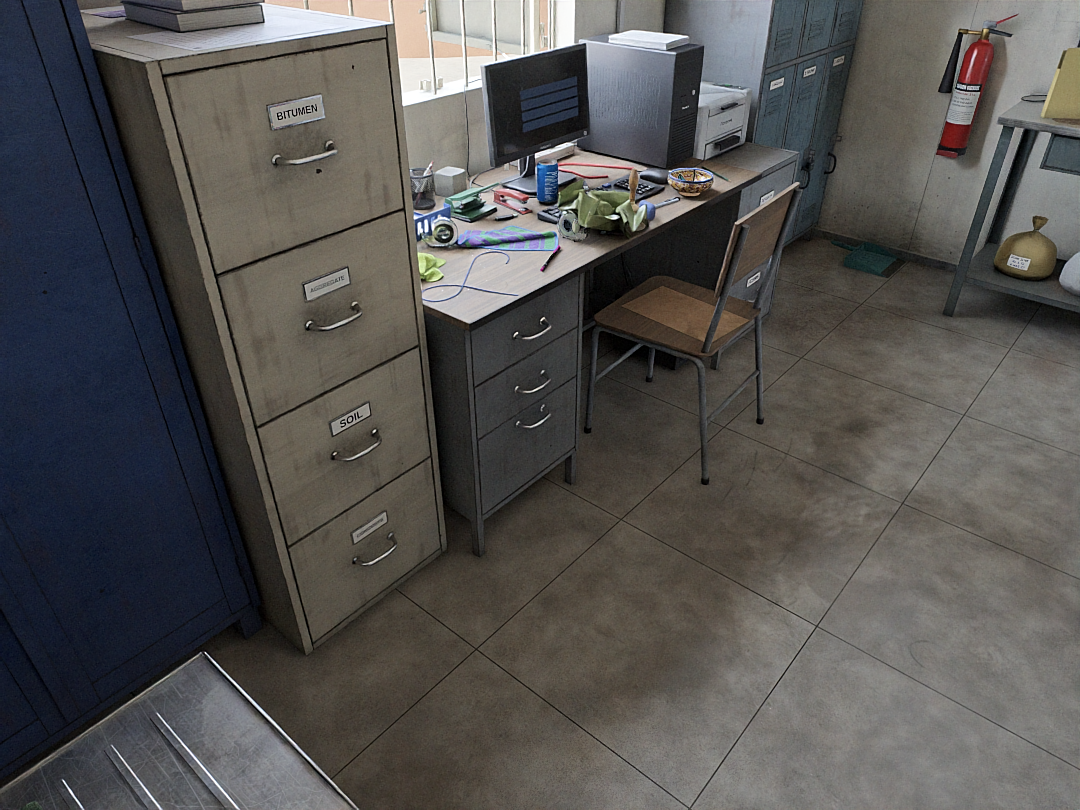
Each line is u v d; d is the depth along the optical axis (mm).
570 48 2313
